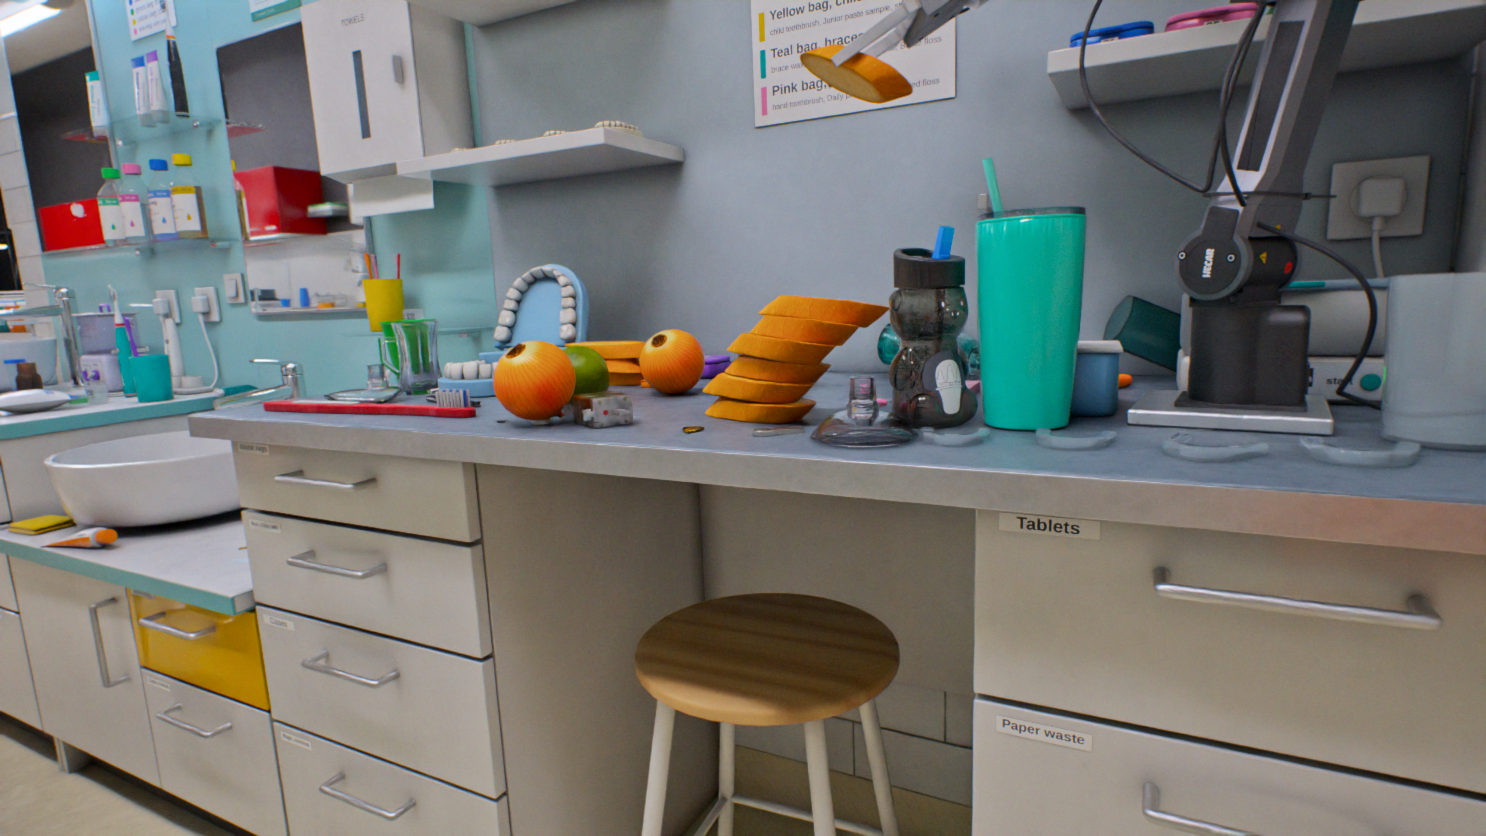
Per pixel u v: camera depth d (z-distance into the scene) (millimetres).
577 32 1320
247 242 1820
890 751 1270
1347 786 521
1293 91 606
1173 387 894
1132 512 511
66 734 1507
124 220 1887
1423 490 452
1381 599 495
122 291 2140
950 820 1241
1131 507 511
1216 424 645
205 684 1220
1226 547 531
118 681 1325
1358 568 498
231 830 1384
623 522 1140
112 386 1952
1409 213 850
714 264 1270
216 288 1927
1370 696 506
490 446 776
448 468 879
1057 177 1014
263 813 1202
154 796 1501
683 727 1316
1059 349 656
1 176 2443
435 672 950
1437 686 489
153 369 1727
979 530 608
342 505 982
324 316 1754
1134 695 575
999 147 1041
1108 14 958
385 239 1621
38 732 1727
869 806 1307
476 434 787
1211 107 925
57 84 2096
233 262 1881
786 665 855
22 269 2397
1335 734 519
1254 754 547
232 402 1613
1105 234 999
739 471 646
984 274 673
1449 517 435
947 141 1070
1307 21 590
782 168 1189
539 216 1422
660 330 1340
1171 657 558
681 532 1285
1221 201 647
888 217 1125
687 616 996
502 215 1463
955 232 1085
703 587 1357
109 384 1948
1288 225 658
